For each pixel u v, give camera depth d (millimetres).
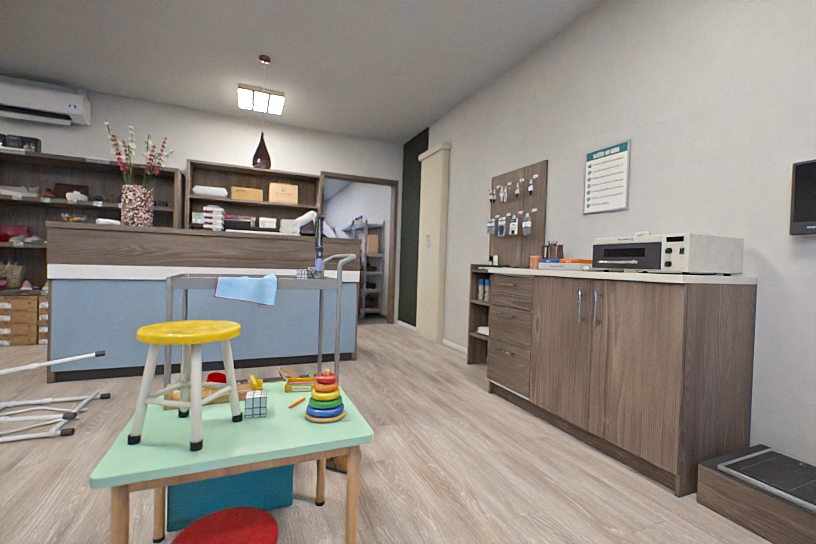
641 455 1637
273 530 884
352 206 8263
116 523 785
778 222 1641
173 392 1232
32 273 3954
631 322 1694
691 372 1521
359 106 4306
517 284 2409
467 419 2219
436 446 1876
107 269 2685
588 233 2550
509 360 2463
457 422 2172
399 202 5629
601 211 2444
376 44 3075
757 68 1722
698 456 1555
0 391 2417
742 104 1771
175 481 835
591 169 2523
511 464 1728
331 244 3319
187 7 2695
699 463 1480
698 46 1951
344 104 4265
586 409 1904
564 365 2041
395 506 1401
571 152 2701
